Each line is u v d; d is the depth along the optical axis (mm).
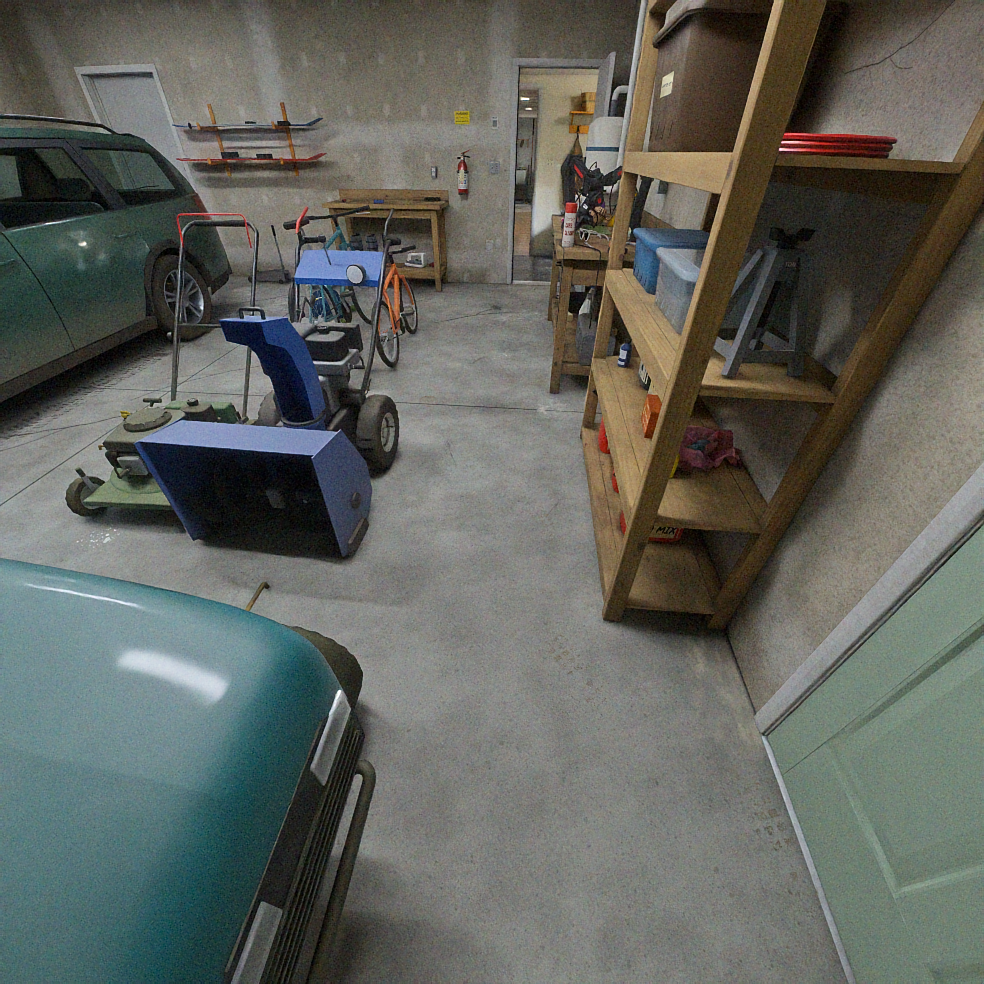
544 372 3269
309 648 661
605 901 967
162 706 505
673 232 1685
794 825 1079
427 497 2092
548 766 1185
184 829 440
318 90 4365
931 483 787
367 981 864
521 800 1122
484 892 977
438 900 965
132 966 370
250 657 586
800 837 1058
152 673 528
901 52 894
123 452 1842
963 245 747
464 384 3088
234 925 453
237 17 4055
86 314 2777
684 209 2241
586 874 1004
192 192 3729
